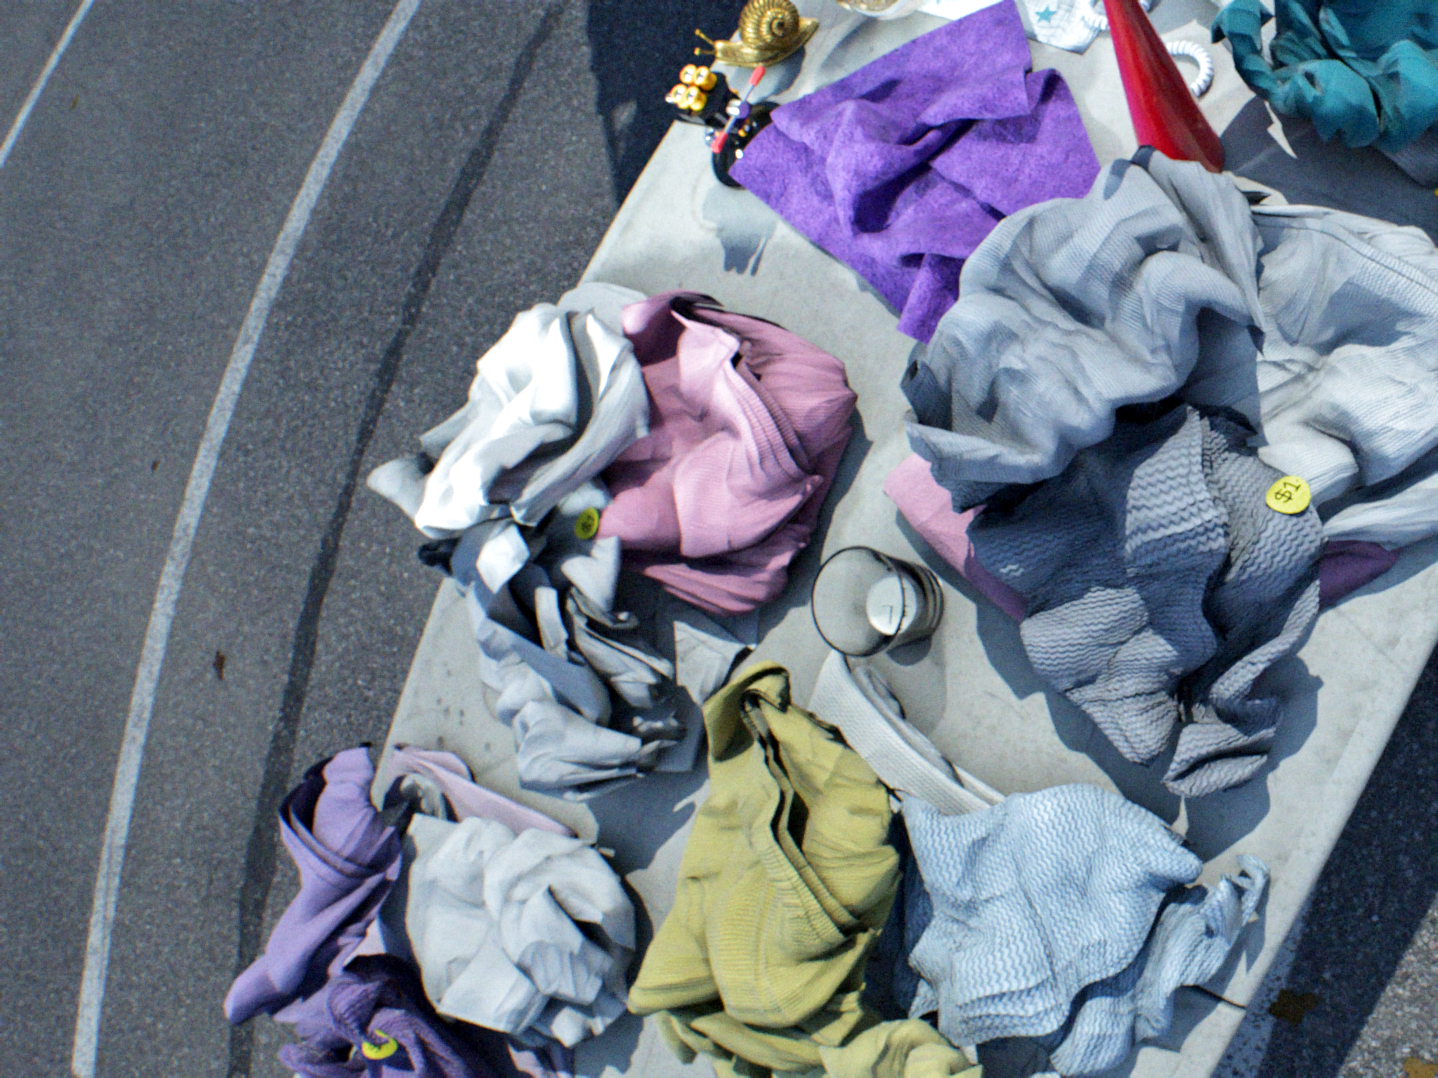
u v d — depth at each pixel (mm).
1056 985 422
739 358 495
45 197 1366
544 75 1332
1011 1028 405
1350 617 526
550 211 1266
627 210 590
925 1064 359
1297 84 525
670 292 495
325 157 1324
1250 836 499
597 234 1252
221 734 1055
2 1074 846
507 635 388
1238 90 597
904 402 554
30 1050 868
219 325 1244
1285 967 1030
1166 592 459
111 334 1252
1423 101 507
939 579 531
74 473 1173
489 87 1335
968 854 429
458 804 477
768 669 460
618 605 514
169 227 1311
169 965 944
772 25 575
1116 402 394
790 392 495
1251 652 479
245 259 1278
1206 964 447
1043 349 421
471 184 1287
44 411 1211
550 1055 450
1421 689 1103
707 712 424
